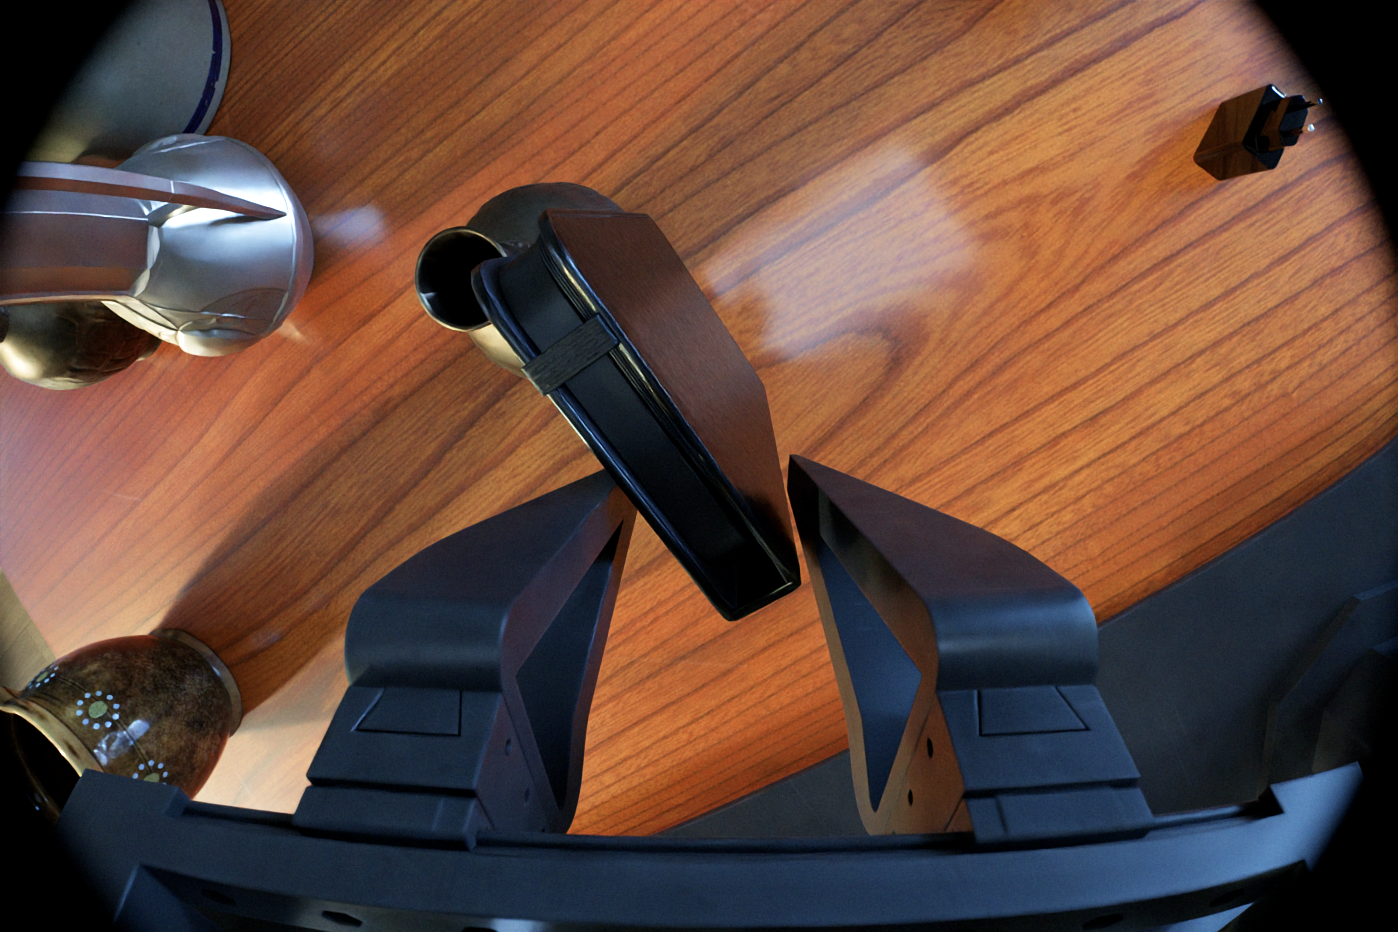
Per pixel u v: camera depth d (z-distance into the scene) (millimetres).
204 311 307
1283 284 334
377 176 368
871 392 374
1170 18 306
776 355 373
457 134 358
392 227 374
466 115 355
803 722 432
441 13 341
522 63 345
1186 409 358
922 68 328
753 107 341
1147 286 344
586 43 340
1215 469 365
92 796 61
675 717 439
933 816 70
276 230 319
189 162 288
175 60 312
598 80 345
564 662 110
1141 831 58
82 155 307
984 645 70
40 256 214
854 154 343
